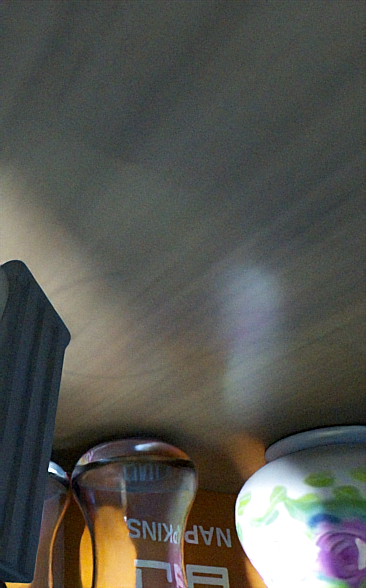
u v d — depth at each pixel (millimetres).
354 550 198
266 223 125
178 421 225
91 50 92
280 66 93
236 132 105
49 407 70
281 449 238
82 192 119
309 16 86
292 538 210
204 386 197
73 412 221
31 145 109
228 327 163
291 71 94
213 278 143
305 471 211
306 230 127
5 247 135
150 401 210
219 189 117
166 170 113
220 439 241
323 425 224
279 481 217
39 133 106
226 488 304
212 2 84
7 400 61
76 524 279
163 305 155
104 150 109
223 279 144
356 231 127
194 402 209
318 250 133
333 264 137
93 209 123
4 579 65
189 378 192
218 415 219
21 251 137
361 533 196
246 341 170
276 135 105
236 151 108
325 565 203
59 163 112
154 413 219
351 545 198
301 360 179
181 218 125
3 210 124
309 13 85
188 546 292
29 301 67
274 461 229
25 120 104
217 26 88
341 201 119
